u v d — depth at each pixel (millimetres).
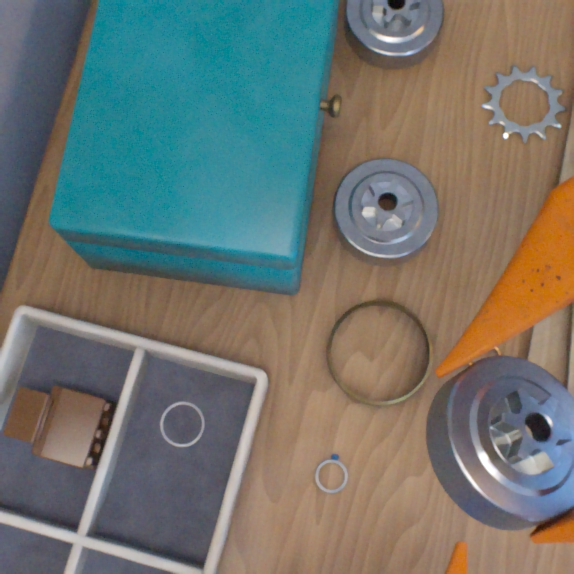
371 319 512
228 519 454
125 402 475
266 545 479
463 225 527
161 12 471
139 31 468
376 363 505
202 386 498
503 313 304
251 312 514
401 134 544
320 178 537
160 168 446
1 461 488
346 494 486
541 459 310
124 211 440
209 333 511
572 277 285
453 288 517
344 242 514
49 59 562
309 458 491
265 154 448
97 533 477
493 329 308
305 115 453
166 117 454
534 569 474
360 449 492
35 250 526
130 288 519
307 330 511
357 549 478
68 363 502
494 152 540
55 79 579
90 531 465
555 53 558
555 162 538
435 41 548
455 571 272
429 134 544
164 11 471
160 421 493
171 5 472
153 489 483
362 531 480
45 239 528
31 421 470
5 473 486
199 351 508
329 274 520
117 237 440
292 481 488
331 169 538
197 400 496
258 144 449
